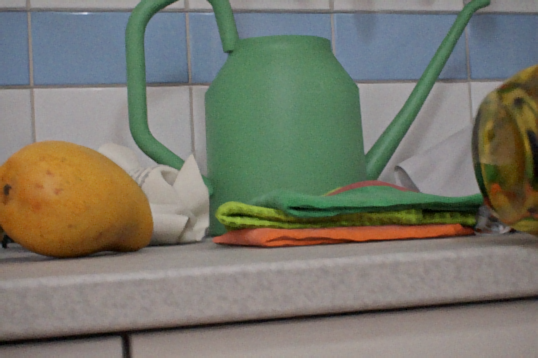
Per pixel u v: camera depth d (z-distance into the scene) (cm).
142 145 82.3
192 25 95.8
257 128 81.6
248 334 37.8
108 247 54.5
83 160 51.7
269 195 55.3
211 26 96.3
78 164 51.0
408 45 102.1
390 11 101.9
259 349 37.9
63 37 92.2
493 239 47.4
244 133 81.9
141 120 82.2
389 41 101.5
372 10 101.3
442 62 93.3
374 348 39.3
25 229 49.7
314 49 85.0
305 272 37.4
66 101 92.0
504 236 50.5
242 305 36.6
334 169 82.8
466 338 40.4
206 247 58.4
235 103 82.3
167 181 70.7
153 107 94.2
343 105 84.1
